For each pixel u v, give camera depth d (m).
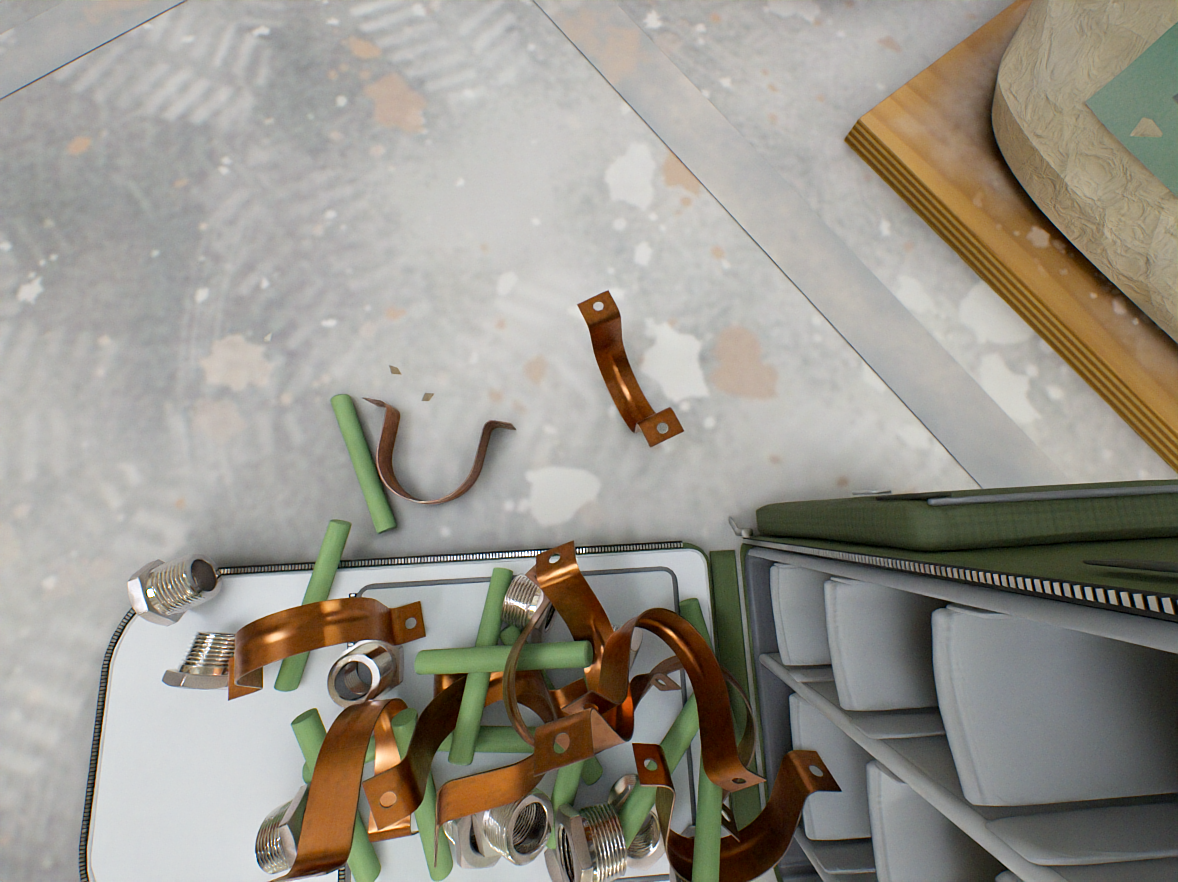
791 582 0.226
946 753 0.140
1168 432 0.277
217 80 0.314
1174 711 0.119
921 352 0.295
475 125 0.315
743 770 0.176
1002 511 0.131
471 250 0.298
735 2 0.341
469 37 0.327
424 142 0.311
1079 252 0.293
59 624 0.251
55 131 0.303
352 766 0.174
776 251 0.304
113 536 0.260
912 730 0.152
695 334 0.293
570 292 0.295
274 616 0.184
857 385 0.291
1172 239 0.238
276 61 0.318
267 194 0.300
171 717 0.232
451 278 0.294
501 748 0.214
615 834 0.190
